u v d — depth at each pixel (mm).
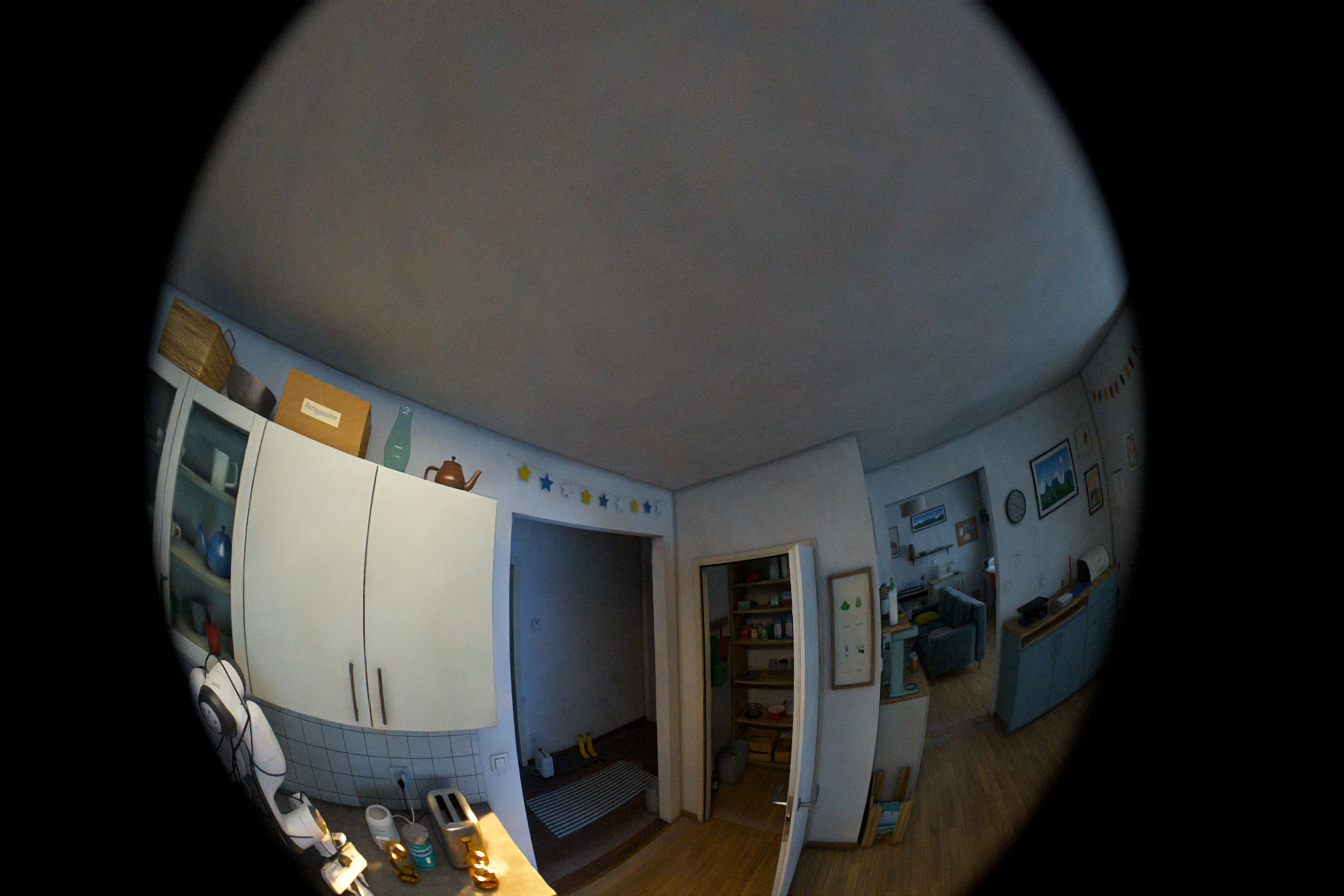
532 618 2654
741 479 1975
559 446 1507
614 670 3211
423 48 137
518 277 616
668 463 1789
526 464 1437
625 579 3787
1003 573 1025
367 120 184
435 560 716
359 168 251
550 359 900
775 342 854
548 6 157
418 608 627
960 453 1624
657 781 1700
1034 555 762
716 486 2103
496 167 380
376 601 528
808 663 814
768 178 424
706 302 724
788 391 1105
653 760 2279
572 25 193
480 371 913
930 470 1846
